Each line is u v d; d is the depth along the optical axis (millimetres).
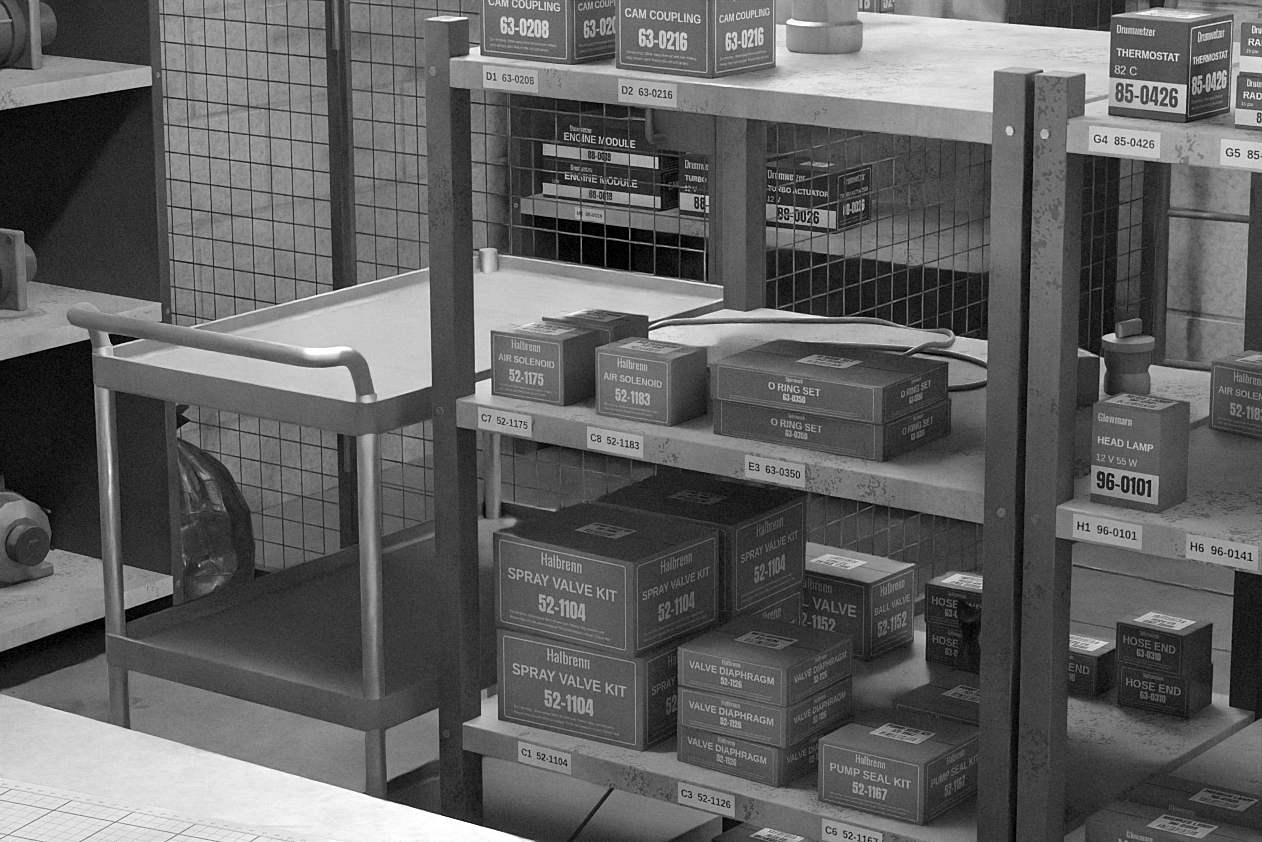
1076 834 3352
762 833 4123
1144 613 3755
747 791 3479
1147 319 6307
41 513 5525
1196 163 2998
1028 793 3249
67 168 5535
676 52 3364
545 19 3457
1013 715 3250
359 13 6447
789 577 3804
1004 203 3129
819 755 3435
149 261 5461
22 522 5485
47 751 2290
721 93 3304
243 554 5803
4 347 5194
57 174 5553
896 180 6618
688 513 3735
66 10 5460
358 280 6557
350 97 5587
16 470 5769
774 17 3408
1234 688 3731
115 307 5432
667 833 4314
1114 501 3159
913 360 3422
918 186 6589
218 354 3960
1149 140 3022
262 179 6287
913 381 3358
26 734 2325
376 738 3722
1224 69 3081
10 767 2259
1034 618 3203
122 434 5585
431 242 3578
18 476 5769
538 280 4387
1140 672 3721
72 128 5508
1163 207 6041
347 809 2177
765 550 3751
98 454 3903
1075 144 3070
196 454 5814
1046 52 3530
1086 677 3776
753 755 3500
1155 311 6096
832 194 6285
